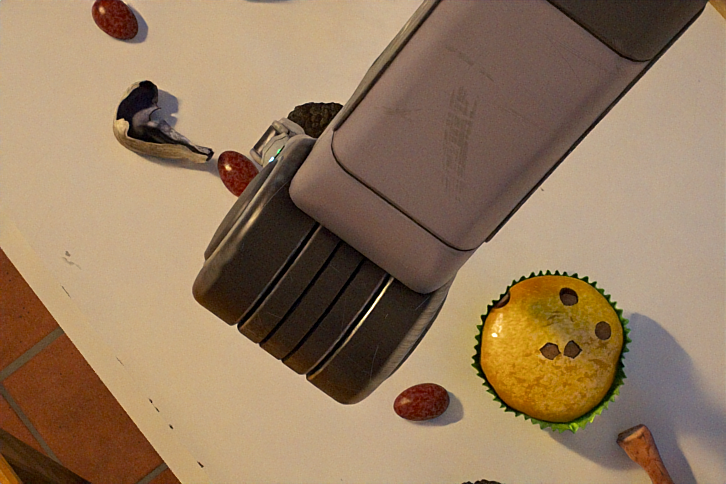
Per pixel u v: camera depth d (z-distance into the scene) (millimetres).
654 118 866
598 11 407
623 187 858
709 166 862
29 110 853
